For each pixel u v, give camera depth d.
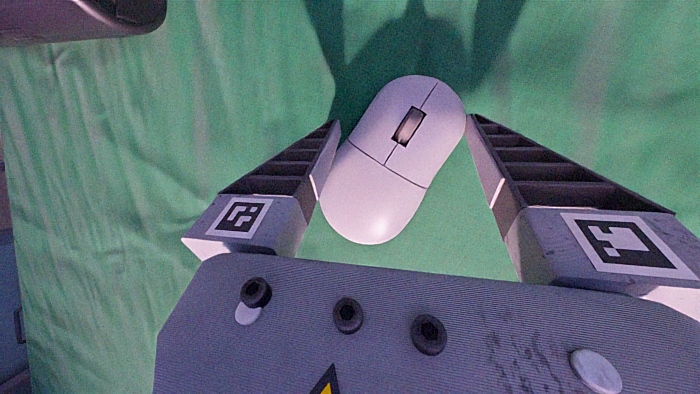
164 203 0.231
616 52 0.116
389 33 0.142
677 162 0.118
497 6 0.125
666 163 0.119
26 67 0.245
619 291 0.054
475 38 0.131
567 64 0.122
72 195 0.272
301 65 0.162
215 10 0.171
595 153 0.127
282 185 0.101
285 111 0.173
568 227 0.063
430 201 0.157
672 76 0.112
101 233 0.272
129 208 0.248
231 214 0.084
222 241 0.075
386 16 0.141
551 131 0.130
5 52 0.249
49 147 0.264
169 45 0.189
